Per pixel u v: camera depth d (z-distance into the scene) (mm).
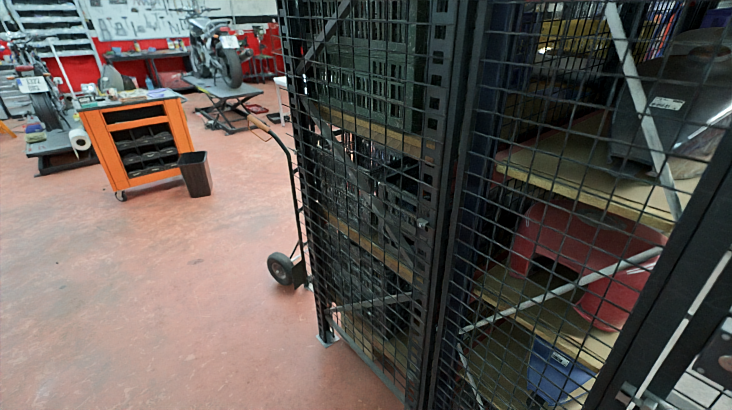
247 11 8390
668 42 496
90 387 1866
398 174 1321
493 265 1191
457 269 1050
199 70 6373
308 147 1551
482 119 813
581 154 923
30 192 3791
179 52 7253
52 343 2110
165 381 1887
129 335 2151
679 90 756
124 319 2259
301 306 2334
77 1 6550
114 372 1938
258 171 4209
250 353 2028
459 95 782
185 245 2937
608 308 872
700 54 790
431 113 827
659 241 903
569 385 1129
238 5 8222
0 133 5503
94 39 6889
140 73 7546
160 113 3588
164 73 7613
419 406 1413
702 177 548
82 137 3255
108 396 1822
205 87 5605
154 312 2306
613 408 737
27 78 3841
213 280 2563
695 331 579
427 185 920
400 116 1070
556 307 1022
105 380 1899
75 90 7000
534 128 1106
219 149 4851
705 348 555
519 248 1026
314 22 1259
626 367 685
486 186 928
